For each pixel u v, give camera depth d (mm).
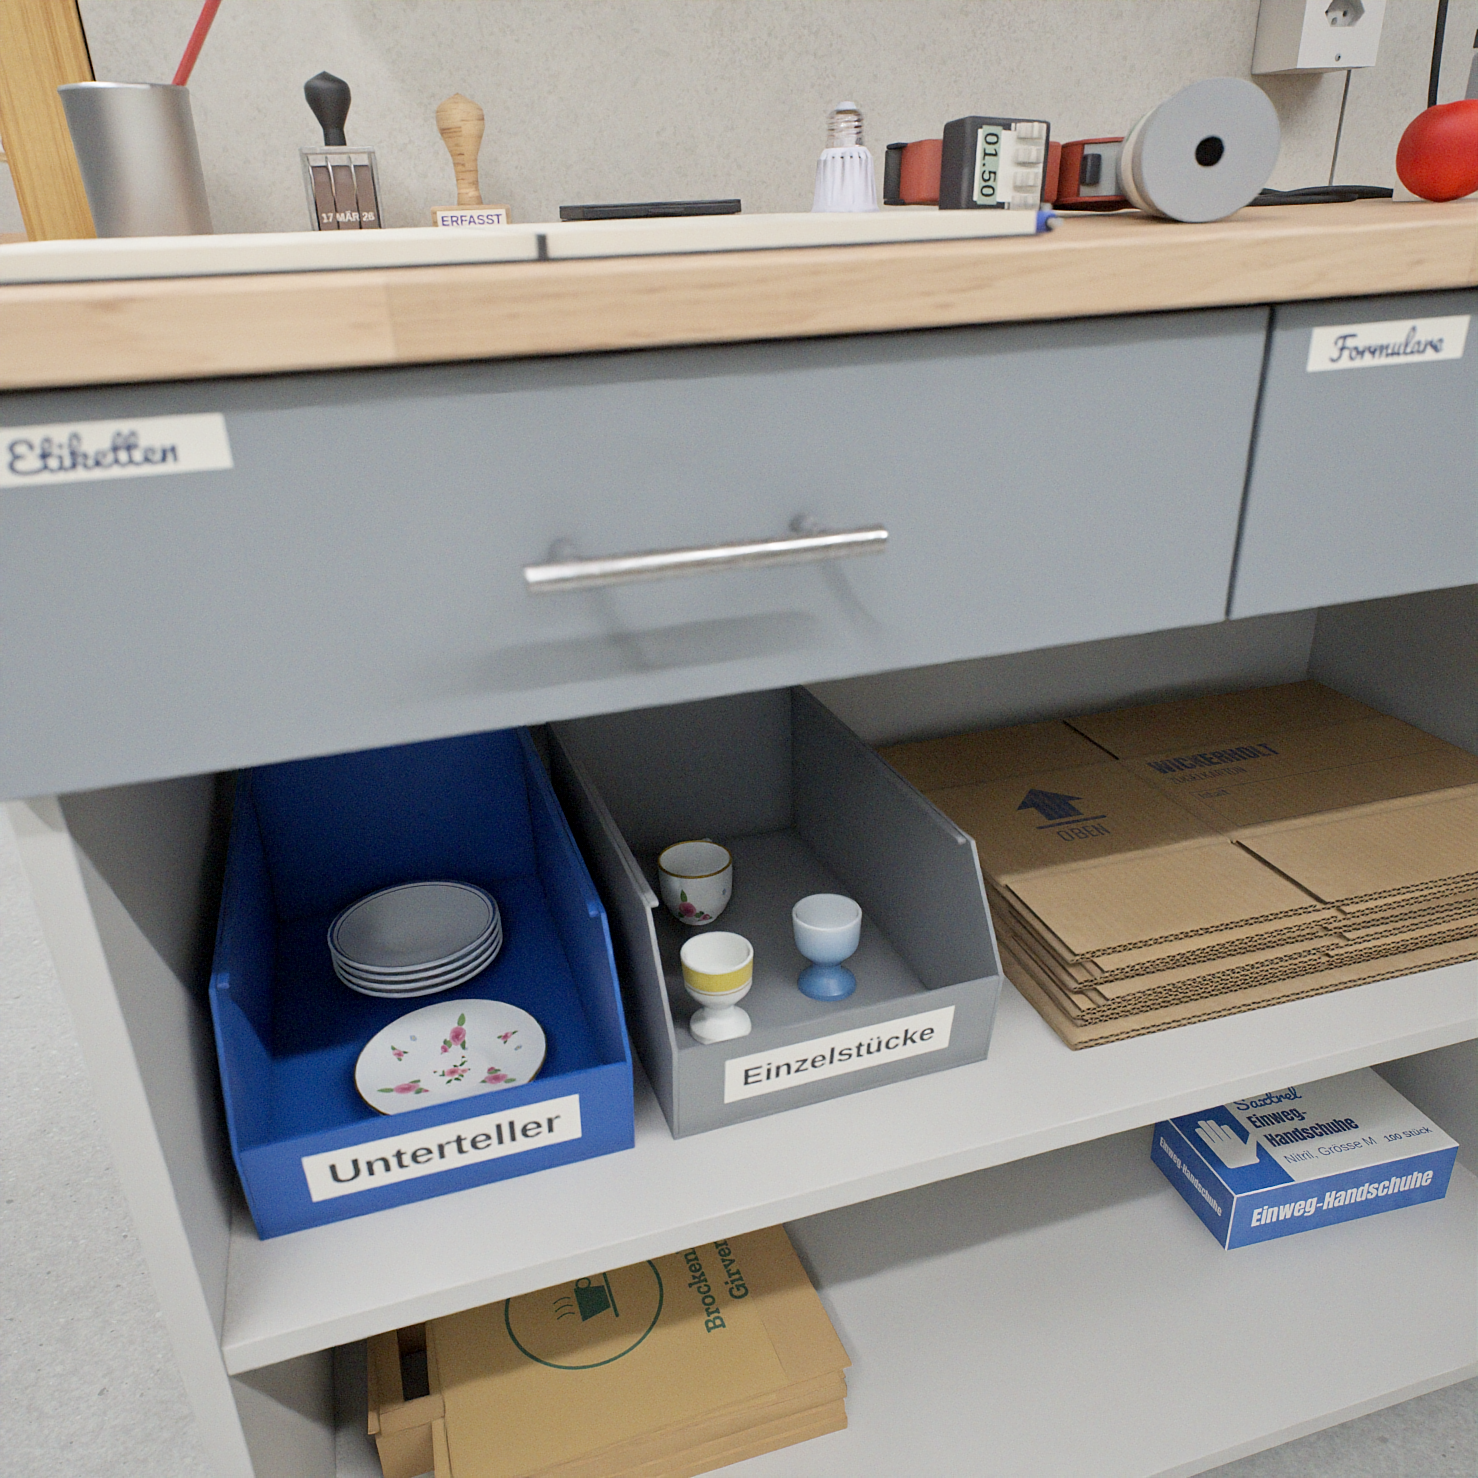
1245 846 894
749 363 466
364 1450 937
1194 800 961
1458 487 595
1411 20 1026
